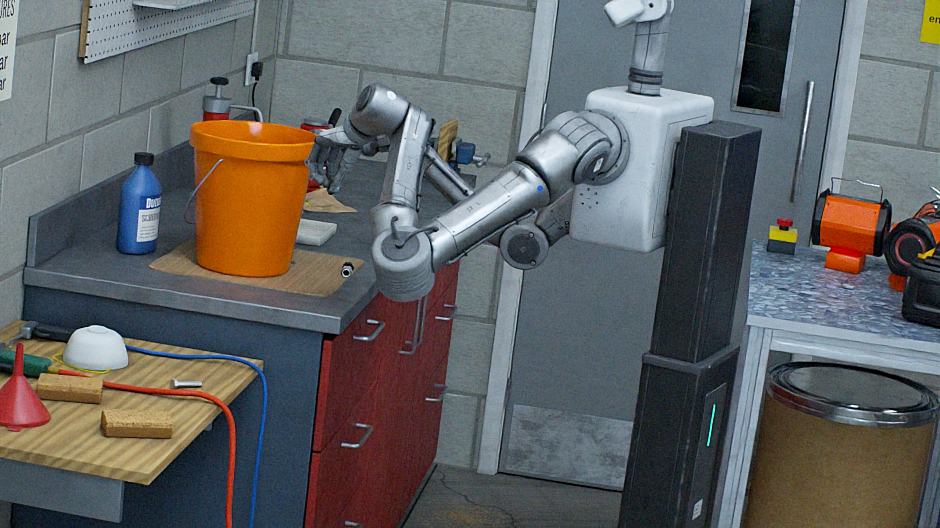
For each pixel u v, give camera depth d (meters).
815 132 5.313
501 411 5.597
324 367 3.657
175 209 4.381
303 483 3.708
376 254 3.280
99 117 4.026
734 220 3.596
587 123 3.434
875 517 4.403
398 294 3.309
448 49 5.417
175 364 3.538
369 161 5.290
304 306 3.666
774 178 5.356
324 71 5.482
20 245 3.667
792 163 5.340
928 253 4.192
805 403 4.383
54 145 3.778
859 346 4.045
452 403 5.625
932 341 4.016
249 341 3.665
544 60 5.371
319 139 3.608
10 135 3.522
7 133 3.505
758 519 4.530
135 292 3.669
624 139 3.481
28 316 3.724
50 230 3.765
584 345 5.534
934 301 4.118
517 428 5.612
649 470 3.617
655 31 3.585
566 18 5.351
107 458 2.991
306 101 5.507
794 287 4.375
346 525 4.088
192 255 3.943
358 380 3.991
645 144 3.482
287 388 3.673
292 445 3.695
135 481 2.956
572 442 5.596
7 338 3.561
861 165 5.310
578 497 5.533
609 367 5.536
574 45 5.364
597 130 3.430
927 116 5.256
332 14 5.445
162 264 3.837
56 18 3.664
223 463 3.724
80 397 3.239
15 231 3.628
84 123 3.935
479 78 5.421
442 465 5.669
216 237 3.797
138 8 4.088
